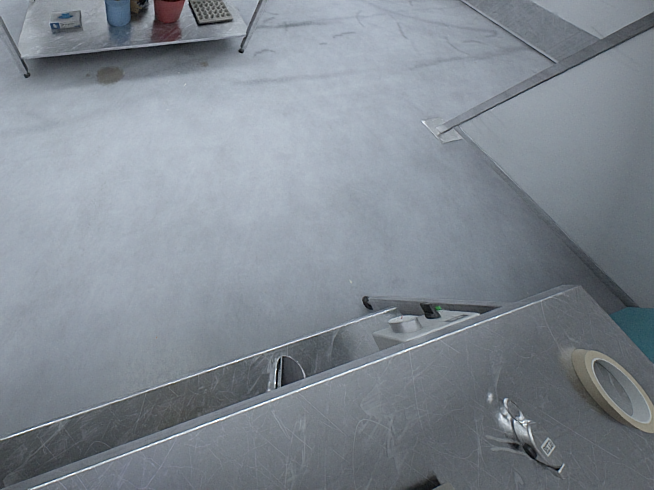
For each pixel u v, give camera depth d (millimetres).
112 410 828
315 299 1187
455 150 1720
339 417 484
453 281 1260
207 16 2147
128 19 2045
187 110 1803
